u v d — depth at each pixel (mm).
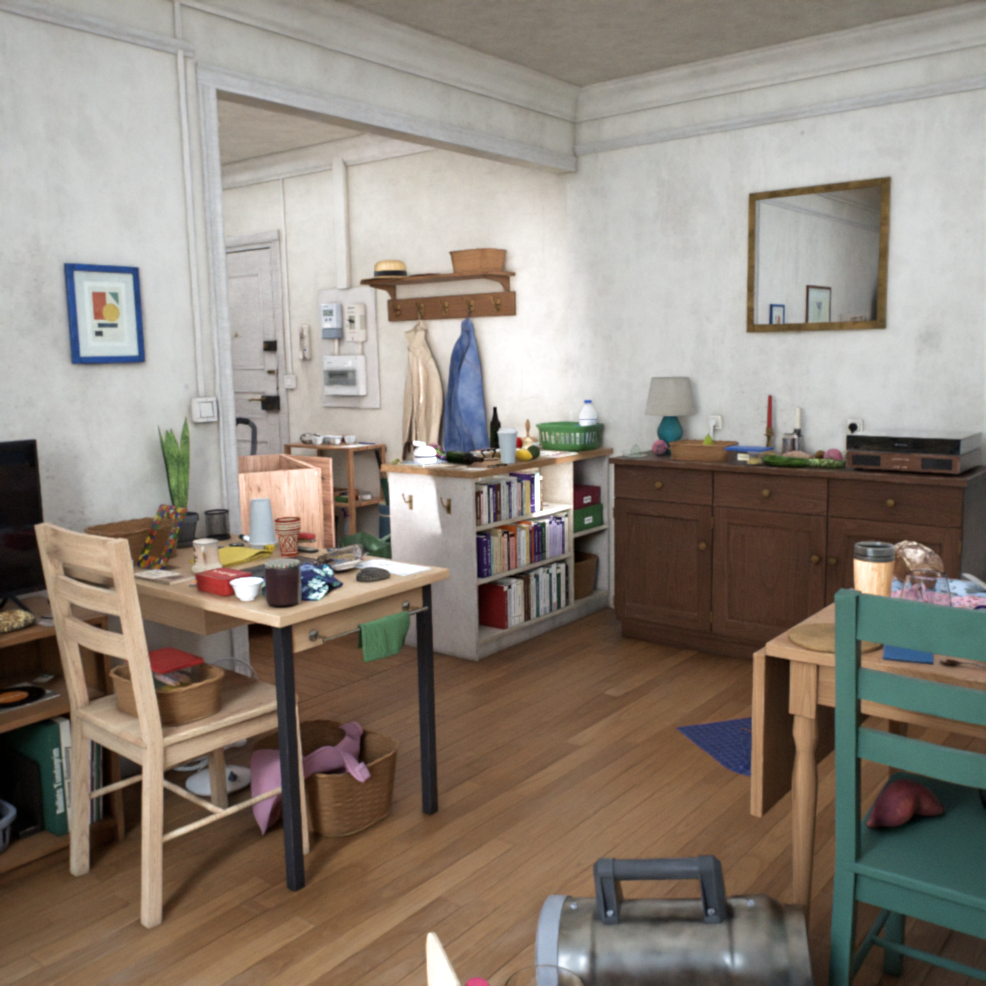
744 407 4574
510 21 3789
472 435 5416
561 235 5079
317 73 3633
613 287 4927
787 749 2168
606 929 1768
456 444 5628
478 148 4361
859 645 1649
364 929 2332
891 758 1642
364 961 2209
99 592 2316
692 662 4250
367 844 2735
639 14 3739
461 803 2971
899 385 4131
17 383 2851
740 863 2594
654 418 4876
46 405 2923
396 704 3816
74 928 2360
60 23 2863
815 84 4189
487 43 4055
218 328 3364
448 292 5601
